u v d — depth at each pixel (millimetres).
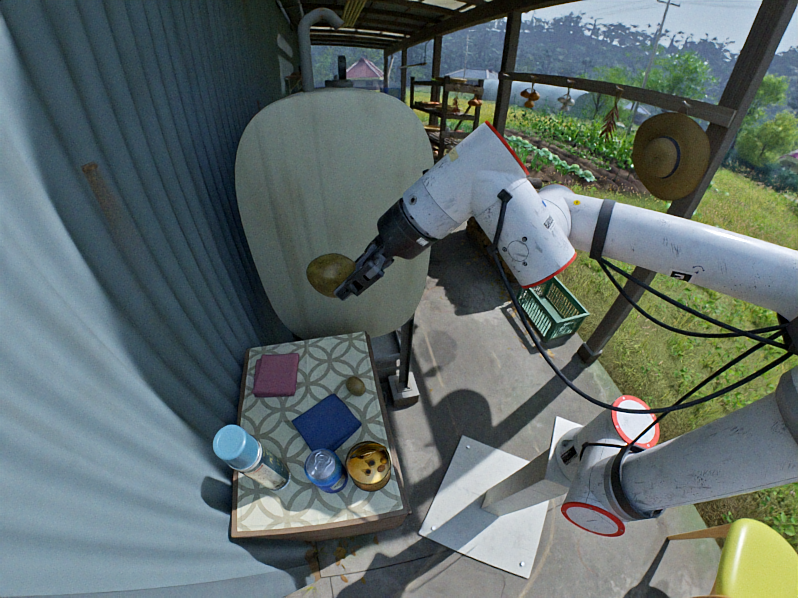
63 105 180
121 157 291
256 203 580
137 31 276
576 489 374
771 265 168
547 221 270
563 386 1536
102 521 182
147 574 210
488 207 283
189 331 478
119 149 284
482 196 281
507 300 2101
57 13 141
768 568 393
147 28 287
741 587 387
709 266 215
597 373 1592
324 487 427
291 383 650
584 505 336
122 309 302
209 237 609
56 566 121
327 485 418
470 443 1296
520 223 273
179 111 442
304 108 471
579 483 379
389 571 880
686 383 1442
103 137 256
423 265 828
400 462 1240
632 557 811
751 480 149
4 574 80
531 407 1445
